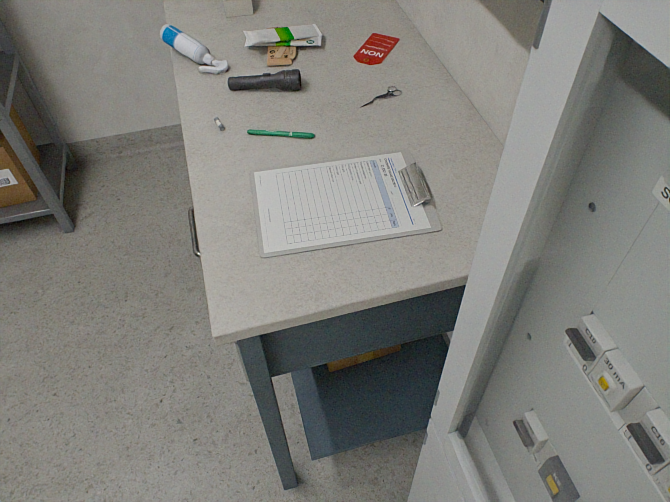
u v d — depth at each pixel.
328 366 1.537
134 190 2.317
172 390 1.720
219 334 0.828
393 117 1.166
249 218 0.982
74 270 2.042
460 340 0.631
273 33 1.331
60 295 1.969
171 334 1.852
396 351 1.585
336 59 1.319
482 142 1.106
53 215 2.231
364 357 1.547
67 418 1.669
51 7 1.955
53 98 2.205
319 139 1.124
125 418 1.664
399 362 1.565
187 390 1.719
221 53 1.348
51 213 2.074
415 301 1.024
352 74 1.276
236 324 0.837
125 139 2.427
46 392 1.726
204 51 1.287
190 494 1.518
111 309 1.925
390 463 1.559
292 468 1.403
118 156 2.462
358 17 1.449
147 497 1.515
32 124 2.264
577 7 0.315
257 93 1.234
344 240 0.938
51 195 2.012
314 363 1.099
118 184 2.343
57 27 2.010
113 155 2.462
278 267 0.908
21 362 1.797
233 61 1.323
